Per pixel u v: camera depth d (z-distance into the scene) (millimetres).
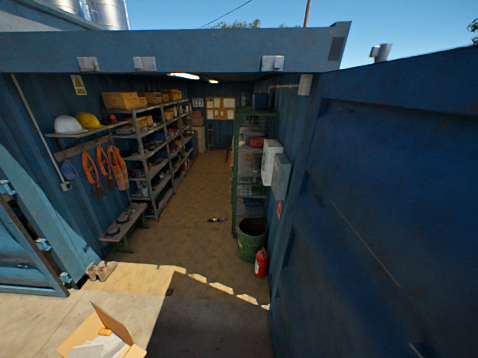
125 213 2904
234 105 6547
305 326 1081
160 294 2187
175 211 3653
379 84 528
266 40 939
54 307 2053
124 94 2443
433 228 374
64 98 1977
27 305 2071
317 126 946
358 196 607
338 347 686
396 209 462
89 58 1034
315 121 961
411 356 443
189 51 986
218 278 2374
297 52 953
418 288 399
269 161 1889
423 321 418
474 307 306
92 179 2285
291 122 1672
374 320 535
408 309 455
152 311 2021
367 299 579
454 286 335
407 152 446
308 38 923
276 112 2115
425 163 397
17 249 1775
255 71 1008
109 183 2733
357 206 610
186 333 1842
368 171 566
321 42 927
